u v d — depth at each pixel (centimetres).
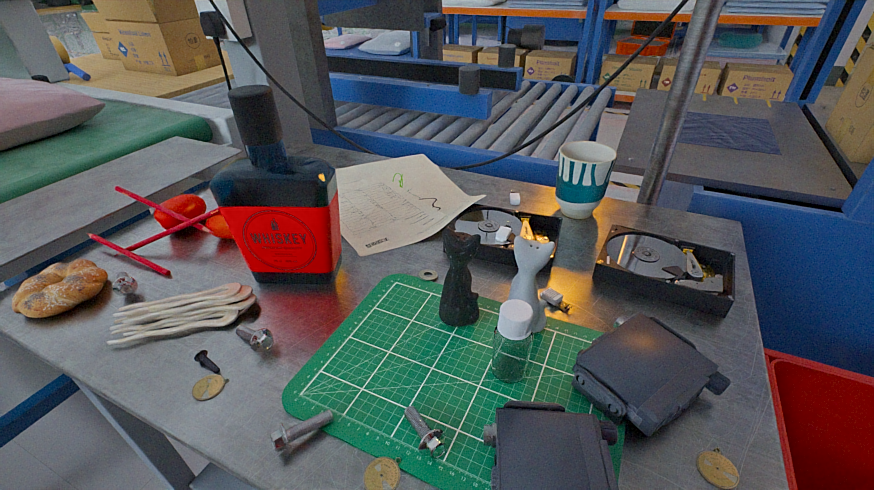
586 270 53.9
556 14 302.9
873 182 76.0
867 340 92.2
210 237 62.3
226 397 39.8
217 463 35.1
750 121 119.6
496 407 34.3
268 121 42.0
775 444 34.9
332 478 33.5
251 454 35.3
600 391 35.5
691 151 103.9
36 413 94.2
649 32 475.7
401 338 44.9
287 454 35.2
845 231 82.9
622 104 331.3
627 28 616.3
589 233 60.7
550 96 146.0
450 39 395.0
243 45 79.9
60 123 87.7
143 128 91.7
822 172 93.0
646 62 307.4
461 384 40.1
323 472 33.9
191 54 183.4
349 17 136.8
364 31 652.8
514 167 104.6
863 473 80.9
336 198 49.5
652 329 40.5
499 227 58.3
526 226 58.2
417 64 154.6
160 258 58.3
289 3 104.8
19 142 83.5
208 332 46.7
